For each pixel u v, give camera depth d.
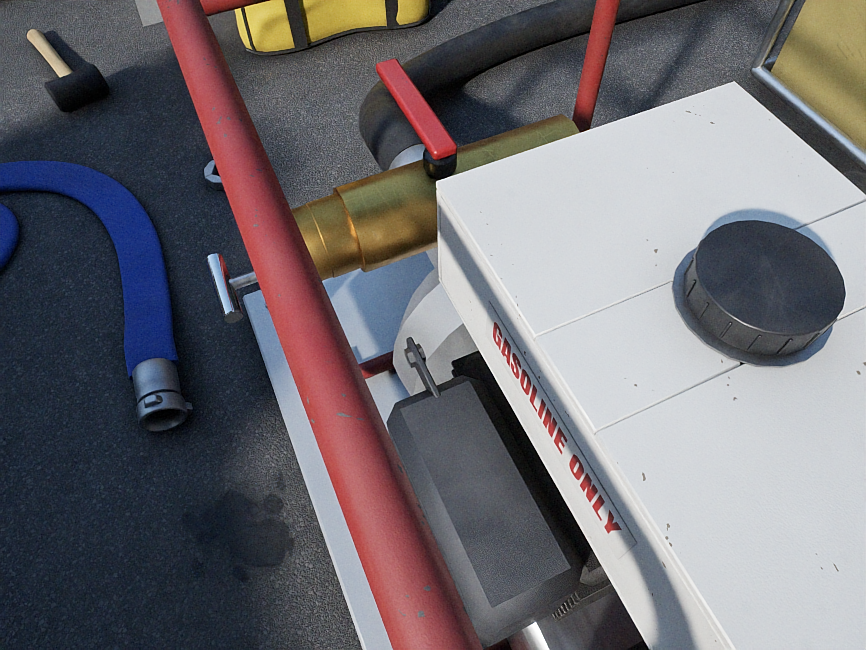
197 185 1.172
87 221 1.127
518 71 1.346
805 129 1.229
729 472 0.285
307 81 1.340
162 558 0.800
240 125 0.324
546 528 0.395
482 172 0.395
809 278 0.314
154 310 0.983
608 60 1.363
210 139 0.326
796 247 0.325
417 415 0.440
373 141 0.899
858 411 0.300
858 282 0.342
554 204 0.378
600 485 0.315
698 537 0.269
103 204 1.126
